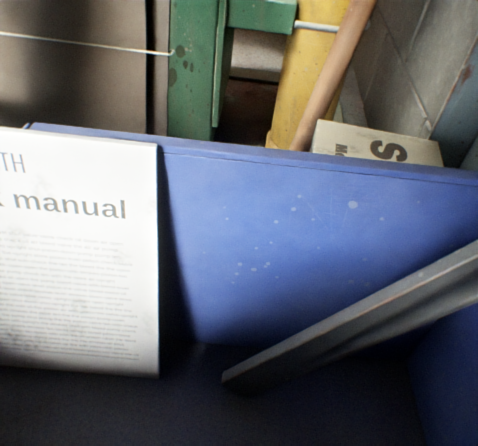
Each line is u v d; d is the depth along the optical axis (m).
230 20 0.700
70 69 0.442
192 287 0.323
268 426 0.334
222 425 0.332
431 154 0.403
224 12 0.689
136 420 0.328
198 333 0.369
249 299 0.330
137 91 0.451
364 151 0.396
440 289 0.234
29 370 0.347
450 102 0.494
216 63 0.763
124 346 0.328
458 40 0.668
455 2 0.696
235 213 0.267
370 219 0.266
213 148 0.237
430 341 0.346
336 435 0.335
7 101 0.464
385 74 1.018
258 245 0.287
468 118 0.506
